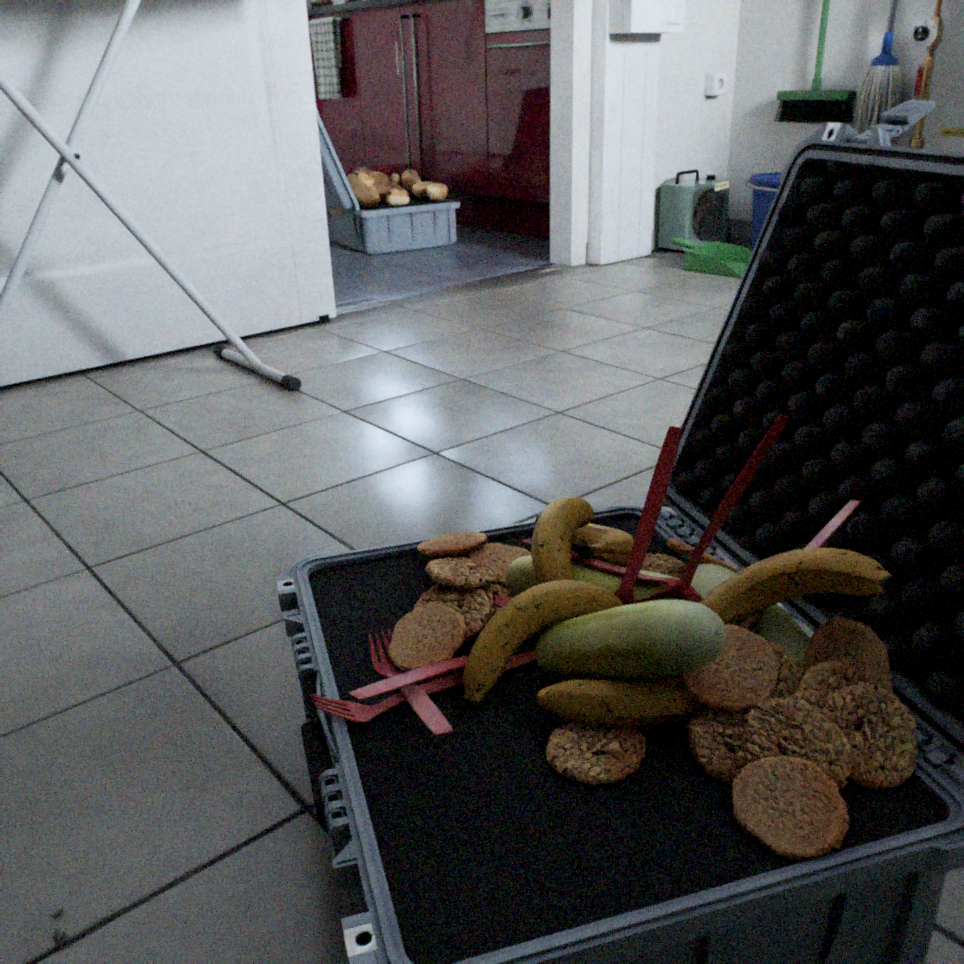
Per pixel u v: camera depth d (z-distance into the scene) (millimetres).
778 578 698
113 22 1945
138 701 987
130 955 700
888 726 642
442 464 1563
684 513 976
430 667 723
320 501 1441
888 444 747
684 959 562
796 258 877
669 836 594
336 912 731
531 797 629
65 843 806
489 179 3653
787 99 3156
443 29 3610
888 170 810
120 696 996
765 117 3307
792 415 856
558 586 743
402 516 1384
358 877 578
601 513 1012
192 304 2239
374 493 1463
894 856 565
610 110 2922
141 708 976
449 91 3687
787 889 546
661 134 3199
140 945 708
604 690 669
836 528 733
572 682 682
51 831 819
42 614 1156
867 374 780
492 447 1628
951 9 2743
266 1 2134
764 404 899
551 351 2175
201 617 1139
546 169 3396
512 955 506
